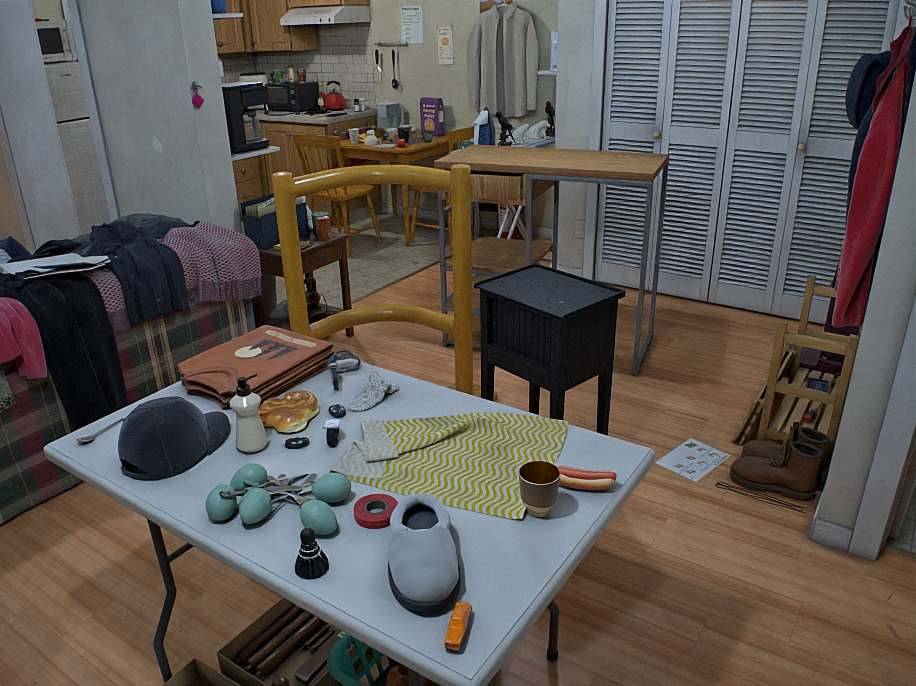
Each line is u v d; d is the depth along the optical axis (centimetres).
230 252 317.2
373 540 134.4
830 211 378.6
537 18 507.0
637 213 440.6
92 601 221.3
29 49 409.2
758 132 383.7
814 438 267.8
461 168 285.1
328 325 320.2
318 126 578.4
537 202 561.9
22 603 220.4
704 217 418.1
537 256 372.9
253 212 355.8
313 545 124.8
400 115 604.6
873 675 188.5
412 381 192.3
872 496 221.8
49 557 240.2
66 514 261.8
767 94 375.2
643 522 251.4
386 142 553.6
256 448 161.3
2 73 400.0
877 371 209.3
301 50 638.8
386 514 138.2
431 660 108.9
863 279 215.6
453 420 173.2
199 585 227.7
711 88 389.0
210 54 327.4
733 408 321.3
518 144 451.9
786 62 363.4
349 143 555.6
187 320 308.8
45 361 253.2
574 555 130.0
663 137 413.7
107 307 273.0
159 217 325.4
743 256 414.4
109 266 280.5
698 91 394.2
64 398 263.7
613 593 220.9
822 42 351.4
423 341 395.3
